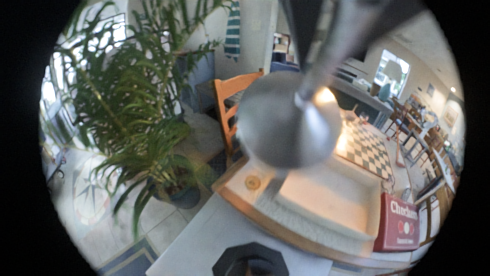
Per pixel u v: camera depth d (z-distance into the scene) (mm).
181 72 1630
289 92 66
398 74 704
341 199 243
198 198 809
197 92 1552
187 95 1926
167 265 149
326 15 2773
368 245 122
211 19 1271
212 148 1299
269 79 80
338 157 365
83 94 107
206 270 173
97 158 794
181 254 195
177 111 1147
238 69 1470
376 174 292
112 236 296
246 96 78
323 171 317
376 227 132
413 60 1311
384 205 175
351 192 256
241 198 253
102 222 323
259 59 1230
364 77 2878
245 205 240
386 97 978
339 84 1328
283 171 64
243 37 1188
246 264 160
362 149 393
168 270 136
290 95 64
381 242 98
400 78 710
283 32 4124
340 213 213
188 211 757
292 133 62
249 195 260
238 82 609
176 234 587
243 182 286
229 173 301
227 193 258
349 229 152
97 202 429
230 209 342
